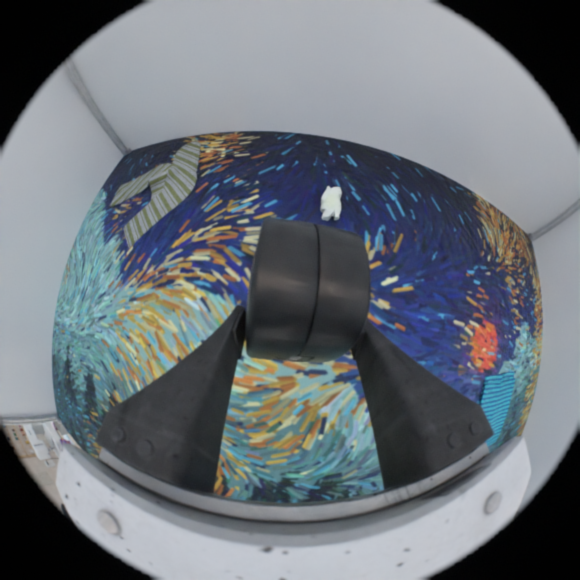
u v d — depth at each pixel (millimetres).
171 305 291
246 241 315
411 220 321
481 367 245
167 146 408
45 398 172
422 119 245
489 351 251
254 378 263
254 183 346
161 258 313
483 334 261
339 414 246
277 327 57
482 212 334
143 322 285
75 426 206
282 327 57
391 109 256
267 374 264
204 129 392
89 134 232
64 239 303
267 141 382
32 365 156
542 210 195
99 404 238
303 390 257
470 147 237
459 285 288
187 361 54
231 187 346
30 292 182
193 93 268
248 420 246
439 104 186
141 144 415
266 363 268
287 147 373
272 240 58
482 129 171
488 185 298
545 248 242
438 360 258
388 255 304
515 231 324
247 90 275
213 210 333
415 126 271
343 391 255
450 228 318
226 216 329
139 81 176
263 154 369
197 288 297
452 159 301
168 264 310
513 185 231
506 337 253
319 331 58
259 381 262
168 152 398
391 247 307
